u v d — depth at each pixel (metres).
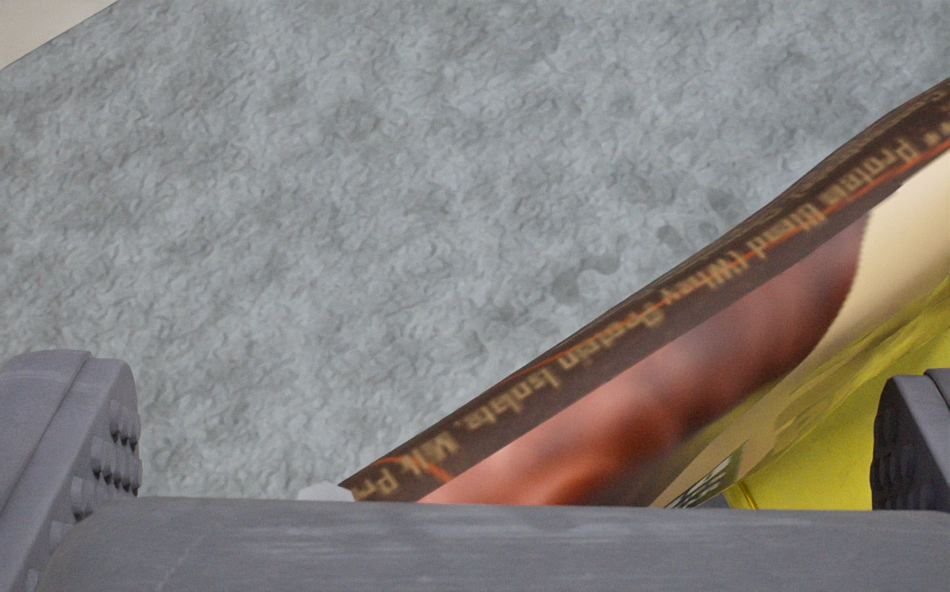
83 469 0.161
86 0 0.395
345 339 0.350
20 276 0.367
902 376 0.179
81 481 0.156
